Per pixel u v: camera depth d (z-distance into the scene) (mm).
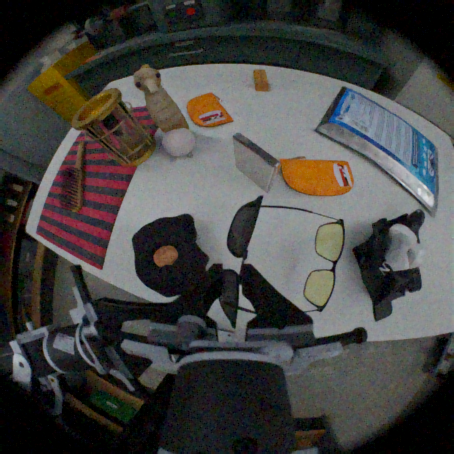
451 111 239
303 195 289
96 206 332
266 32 339
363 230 263
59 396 61
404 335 201
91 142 387
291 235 278
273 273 269
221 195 305
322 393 704
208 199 307
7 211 812
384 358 690
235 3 331
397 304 222
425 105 326
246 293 143
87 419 380
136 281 292
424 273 222
